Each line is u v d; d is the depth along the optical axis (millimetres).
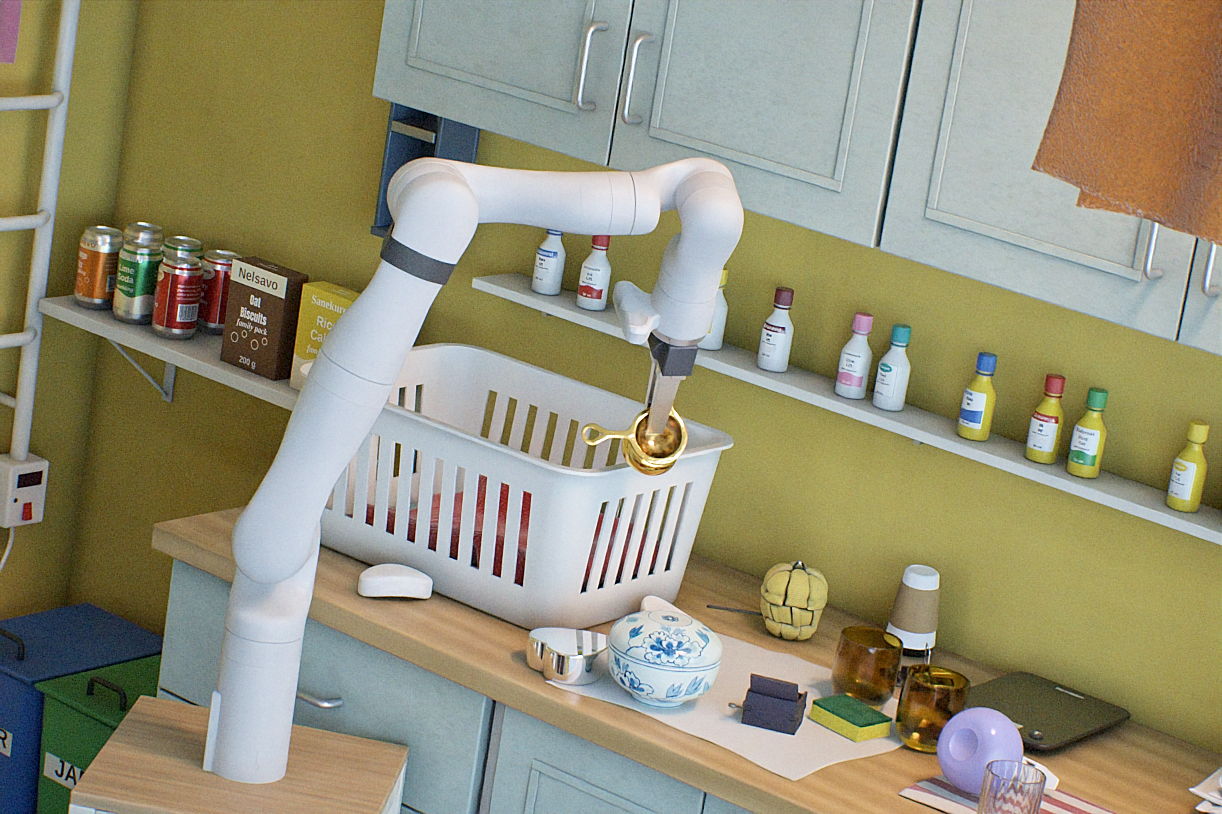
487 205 3517
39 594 5023
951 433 3938
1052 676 3959
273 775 3634
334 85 4602
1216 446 3783
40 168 4770
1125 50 1596
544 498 3804
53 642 4786
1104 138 1609
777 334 4084
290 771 3676
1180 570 3831
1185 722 3848
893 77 3634
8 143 4704
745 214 4176
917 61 3612
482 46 4007
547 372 4200
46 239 4719
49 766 4624
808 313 4131
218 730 3622
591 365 4363
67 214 4842
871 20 3644
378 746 3797
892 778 3572
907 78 3638
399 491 3950
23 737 4662
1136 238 3462
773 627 3978
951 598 4041
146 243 4676
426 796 3824
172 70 4805
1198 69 1584
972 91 3571
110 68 4828
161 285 4591
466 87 4031
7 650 4721
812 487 4156
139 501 4950
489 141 4433
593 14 3893
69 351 4928
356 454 4141
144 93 4848
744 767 3534
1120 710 3865
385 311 3461
